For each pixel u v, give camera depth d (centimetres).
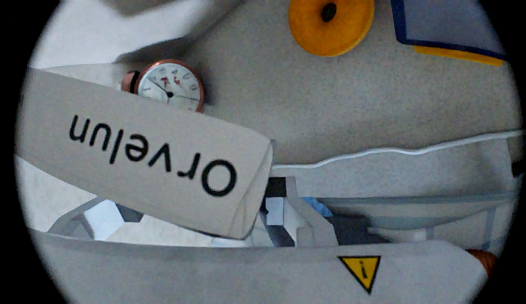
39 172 27.6
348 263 5.9
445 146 20.7
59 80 6.6
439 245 6.2
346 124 27.2
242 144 6.3
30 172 26.5
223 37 36.0
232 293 5.3
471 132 19.3
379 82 23.6
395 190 25.5
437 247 6.1
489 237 13.7
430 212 16.3
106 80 36.5
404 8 15.8
